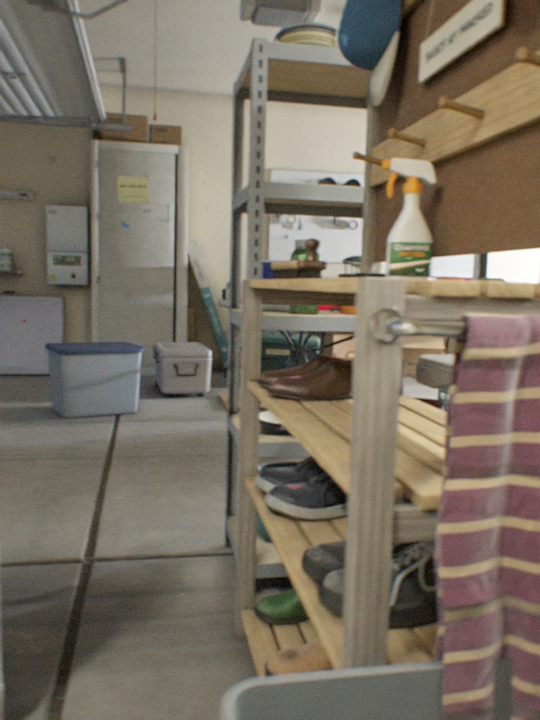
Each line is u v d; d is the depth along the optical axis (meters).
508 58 0.996
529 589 0.667
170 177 5.919
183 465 3.163
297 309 1.834
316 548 1.028
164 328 6.073
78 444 3.511
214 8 4.403
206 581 1.939
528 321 0.652
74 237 5.892
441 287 0.700
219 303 5.952
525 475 0.660
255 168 1.701
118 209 5.867
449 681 0.671
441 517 0.660
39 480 2.866
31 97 5.027
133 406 4.361
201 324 6.634
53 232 5.853
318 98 2.101
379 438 0.707
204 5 4.360
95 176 5.797
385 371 0.699
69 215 5.861
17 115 5.581
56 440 3.585
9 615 1.713
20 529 2.301
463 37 1.099
